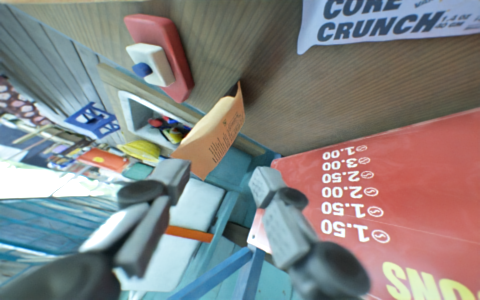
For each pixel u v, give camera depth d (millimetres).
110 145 3836
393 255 124
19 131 4859
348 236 156
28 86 1922
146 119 704
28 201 4812
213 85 223
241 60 177
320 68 162
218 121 147
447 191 125
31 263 2353
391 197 150
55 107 2275
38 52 1292
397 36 115
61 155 3173
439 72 139
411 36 113
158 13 154
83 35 202
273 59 166
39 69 1524
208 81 219
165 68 177
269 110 241
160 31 149
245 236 467
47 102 2170
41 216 4210
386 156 180
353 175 195
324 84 178
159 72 173
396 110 184
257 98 224
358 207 167
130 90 423
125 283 318
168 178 51
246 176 845
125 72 413
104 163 3560
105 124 1850
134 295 342
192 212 444
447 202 121
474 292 90
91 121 2044
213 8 138
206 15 145
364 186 176
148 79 187
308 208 213
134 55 159
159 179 50
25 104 1944
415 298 104
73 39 212
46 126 4153
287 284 327
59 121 3041
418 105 172
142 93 421
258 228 261
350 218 165
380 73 152
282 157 375
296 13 127
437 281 102
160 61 167
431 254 111
